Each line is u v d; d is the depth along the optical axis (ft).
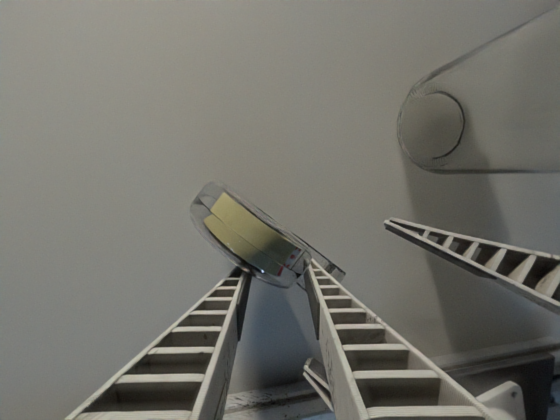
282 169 0.576
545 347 0.779
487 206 0.713
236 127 0.543
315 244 0.617
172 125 0.517
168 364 0.217
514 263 0.342
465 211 0.700
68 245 0.505
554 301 0.302
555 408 0.778
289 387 0.632
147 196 0.524
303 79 0.560
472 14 0.627
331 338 0.237
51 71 0.463
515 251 0.330
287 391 0.621
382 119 0.612
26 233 0.487
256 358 0.623
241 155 0.553
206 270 0.569
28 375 0.520
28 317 0.507
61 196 0.492
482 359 0.730
